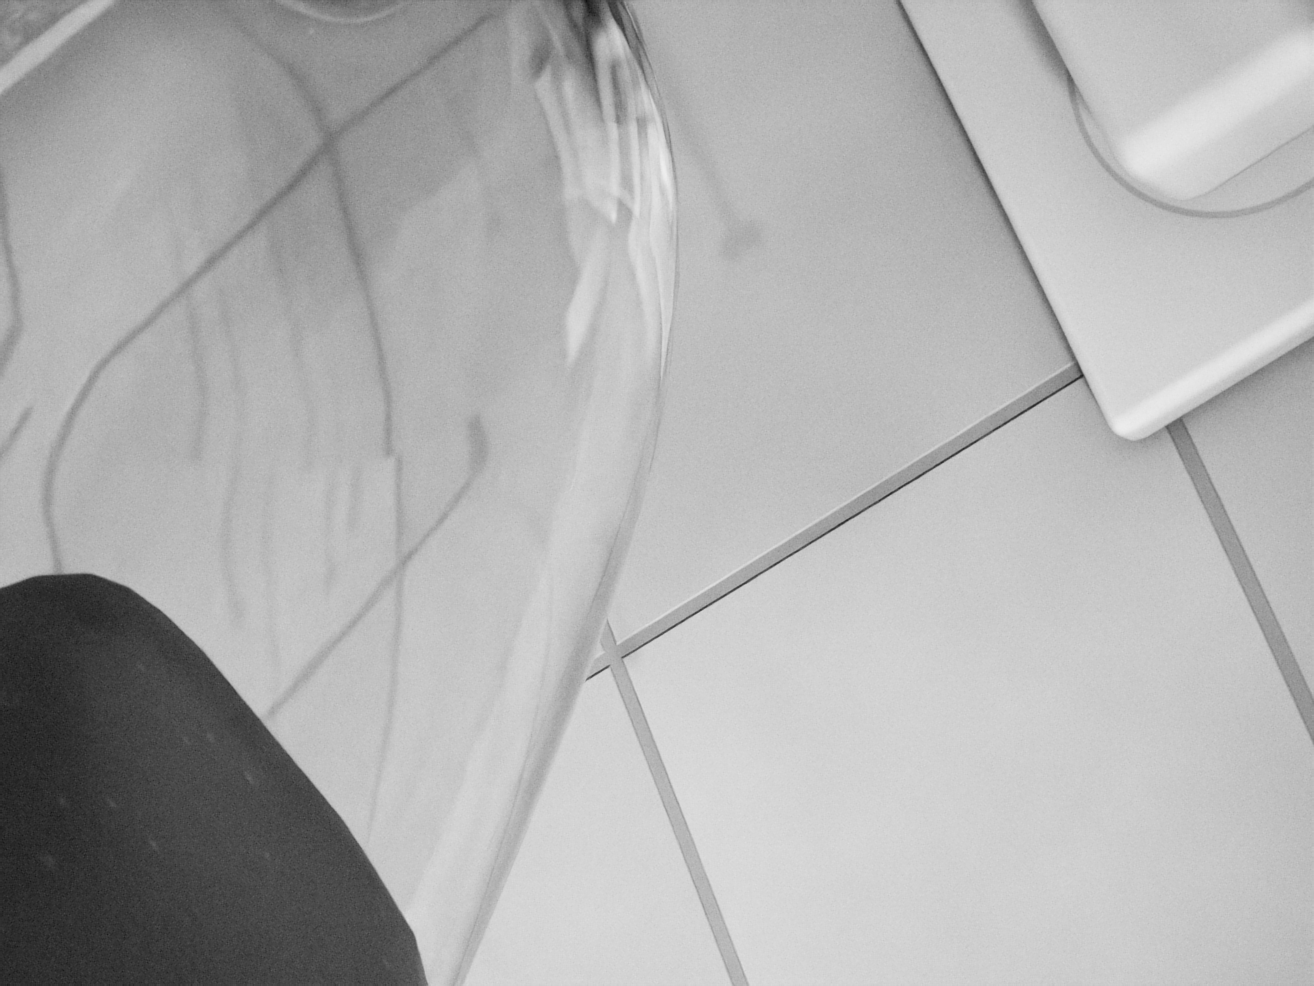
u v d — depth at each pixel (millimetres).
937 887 417
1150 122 371
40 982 64
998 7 413
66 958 65
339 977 77
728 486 446
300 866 78
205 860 73
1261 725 388
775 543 440
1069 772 406
